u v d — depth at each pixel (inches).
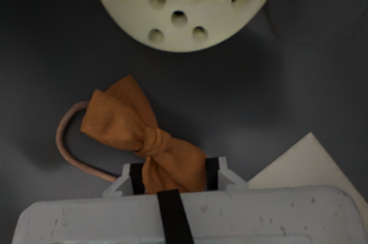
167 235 7.71
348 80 10.91
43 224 9.24
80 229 8.90
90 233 8.75
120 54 10.65
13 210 13.10
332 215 7.85
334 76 10.87
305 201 8.30
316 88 11.03
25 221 9.41
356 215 7.65
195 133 11.72
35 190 12.72
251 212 8.35
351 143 11.81
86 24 10.30
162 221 8.18
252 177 12.40
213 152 12.01
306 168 12.17
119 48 10.58
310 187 8.61
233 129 11.64
